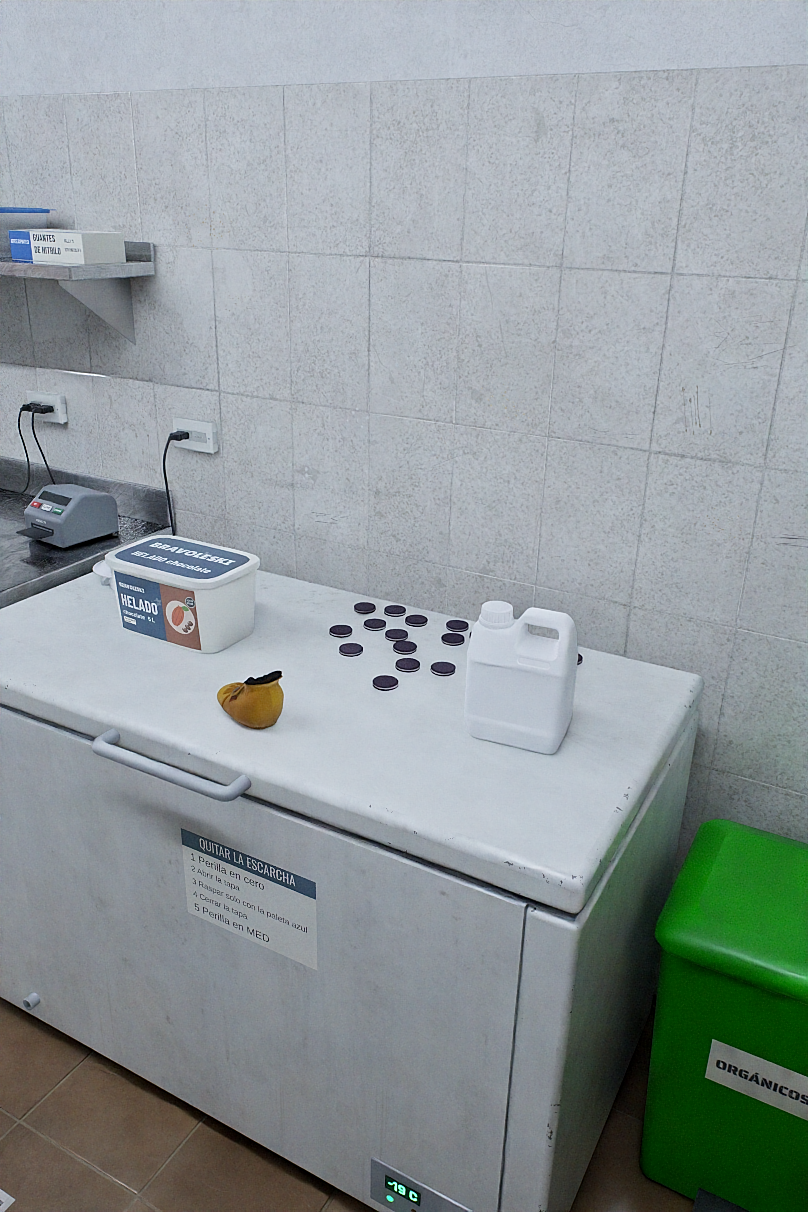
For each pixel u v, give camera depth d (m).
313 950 1.455
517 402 1.821
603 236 1.641
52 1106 1.840
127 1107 1.842
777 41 1.428
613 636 1.888
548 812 1.296
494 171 1.695
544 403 1.795
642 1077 1.934
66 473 2.465
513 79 1.627
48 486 2.237
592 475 1.797
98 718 1.520
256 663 1.691
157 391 2.255
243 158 1.933
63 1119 1.815
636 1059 1.975
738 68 1.461
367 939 1.388
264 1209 1.663
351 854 1.344
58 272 1.940
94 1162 1.736
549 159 1.642
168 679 1.627
